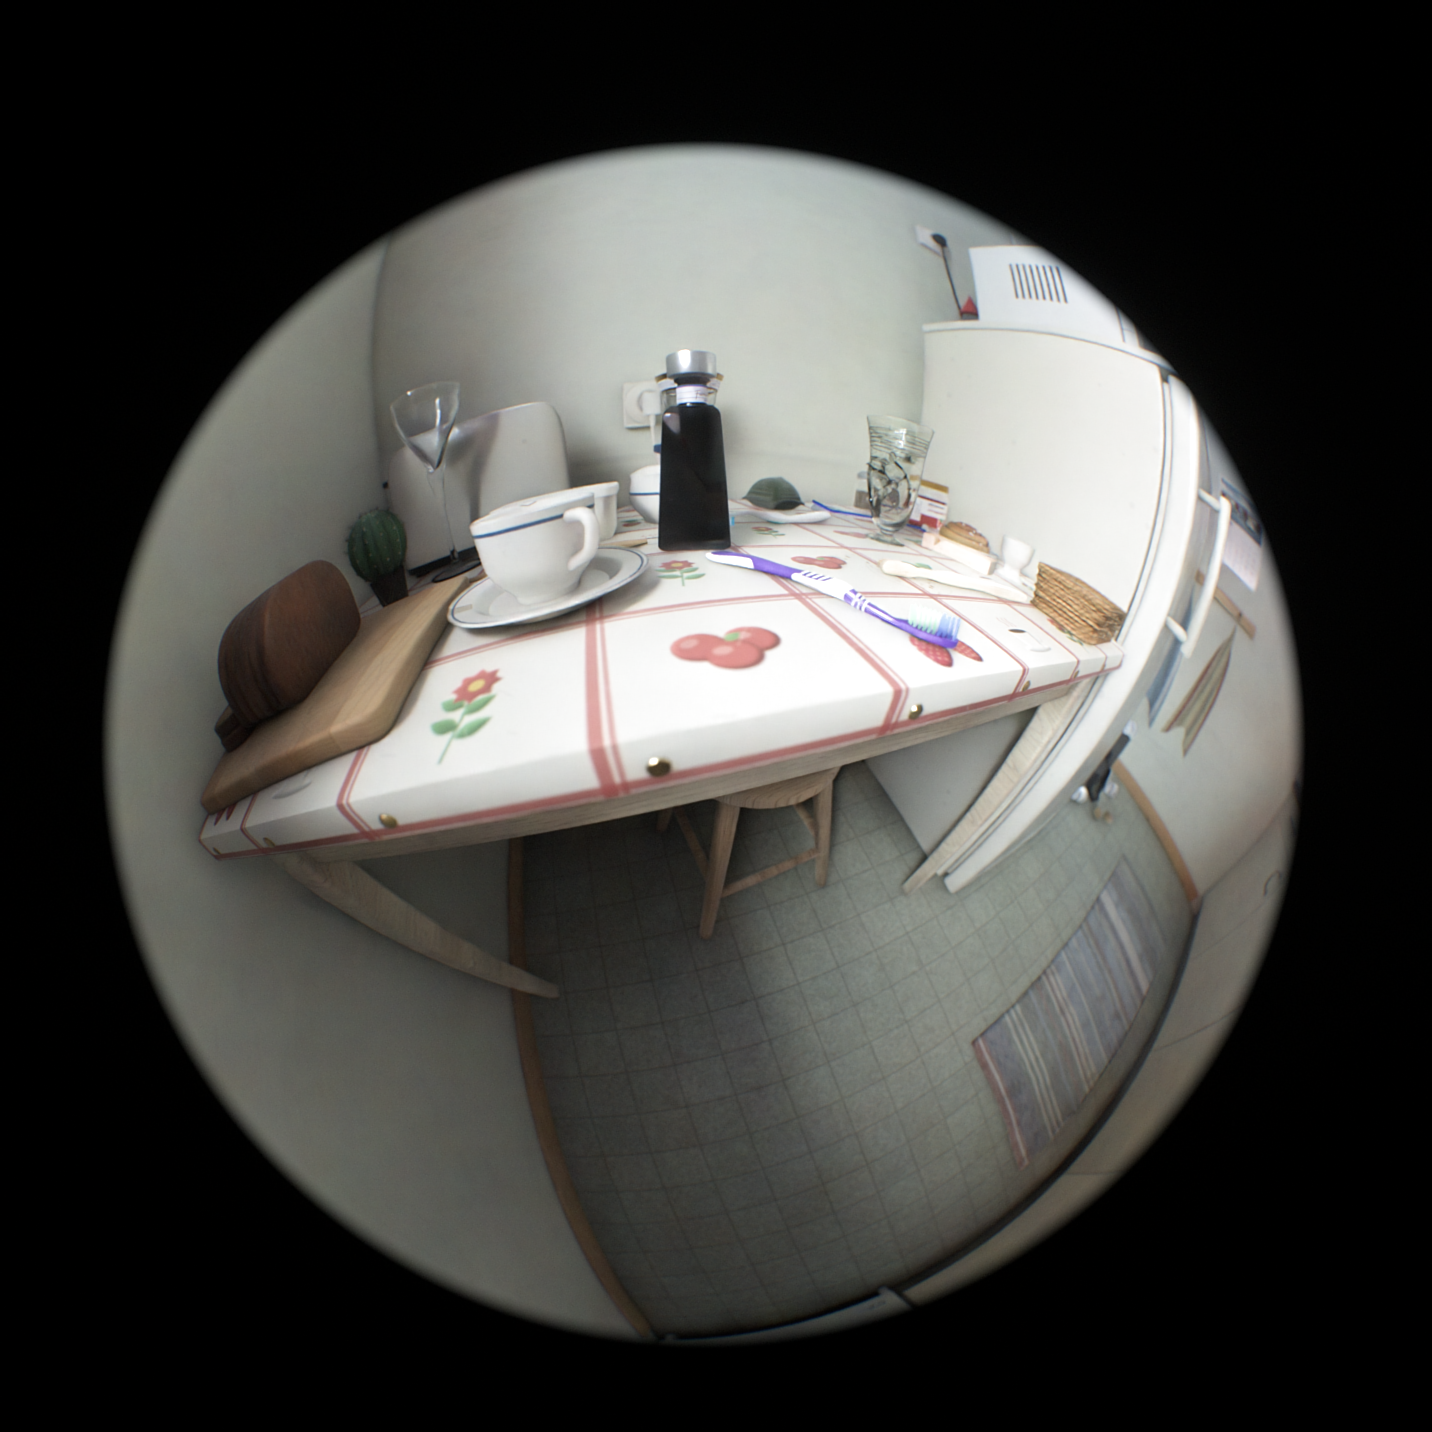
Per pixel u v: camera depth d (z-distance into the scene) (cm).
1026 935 61.0
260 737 10.0
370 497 29.9
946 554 33.7
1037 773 45.3
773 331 31.6
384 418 23.7
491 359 25.3
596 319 25.5
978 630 18.3
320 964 15.9
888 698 13.4
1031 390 17.2
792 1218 22.0
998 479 34.5
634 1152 36.6
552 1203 19.8
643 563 20.2
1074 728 36.2
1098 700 30.1
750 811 97.0
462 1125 20.5
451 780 10.4
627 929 74.1
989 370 21.3
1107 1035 26.6
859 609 18.5
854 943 69.4
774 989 63.7
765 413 44.6
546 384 32.6
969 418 32.3
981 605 22.0
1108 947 46.8
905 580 23.9
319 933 17.7
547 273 14.7
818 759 22.4
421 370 20.7
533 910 75.9
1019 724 47.4
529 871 83.5
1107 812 78.7
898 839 88.1
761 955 69.4
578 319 24.6
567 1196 23.6
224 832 6.5
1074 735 35.8
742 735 12.6
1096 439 12.5
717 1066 51.9
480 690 13.8
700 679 13.6
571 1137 37.5
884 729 14.8
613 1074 49.8
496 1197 13.0
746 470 52.5
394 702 12.3
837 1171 30.3
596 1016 59.1
